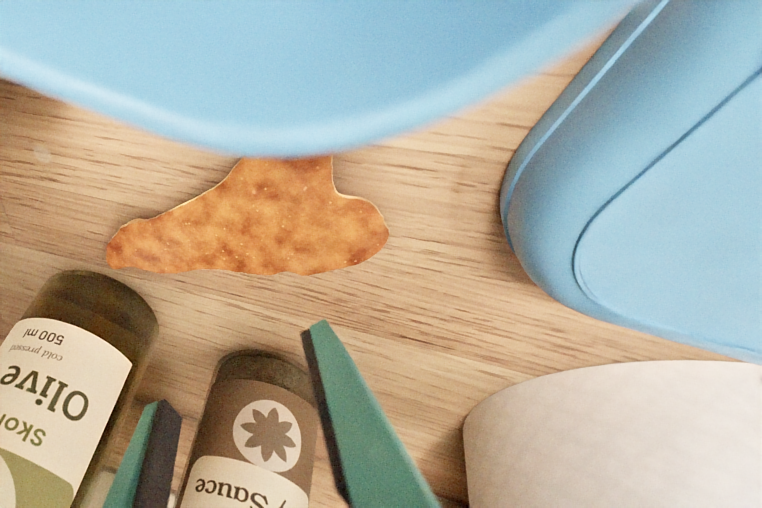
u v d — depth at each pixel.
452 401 0.198
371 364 0.198
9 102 0.156
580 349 0.154
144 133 0.147
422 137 0.119
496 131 0.112
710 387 0.135
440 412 0.207
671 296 0.103
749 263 0.092
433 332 0.171
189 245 0.165
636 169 0.087
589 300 0.111
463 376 0.183
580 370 0.159
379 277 0.159
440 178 0.126
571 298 0.114
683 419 0.133
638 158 0.086
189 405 0.292
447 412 0.205
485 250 0.138
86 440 0.169
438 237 0.140
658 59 0.080
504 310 0.152
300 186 0.132
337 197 0.130
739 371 0.135
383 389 0.208
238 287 0.189
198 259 0.168
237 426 0.186
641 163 0.086
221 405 0.198
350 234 0.137
